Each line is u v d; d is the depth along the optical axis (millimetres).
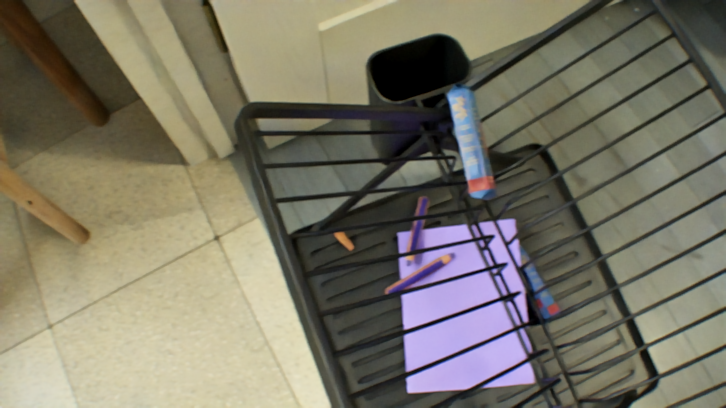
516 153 822
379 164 826
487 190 494
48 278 764
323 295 751
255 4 533
